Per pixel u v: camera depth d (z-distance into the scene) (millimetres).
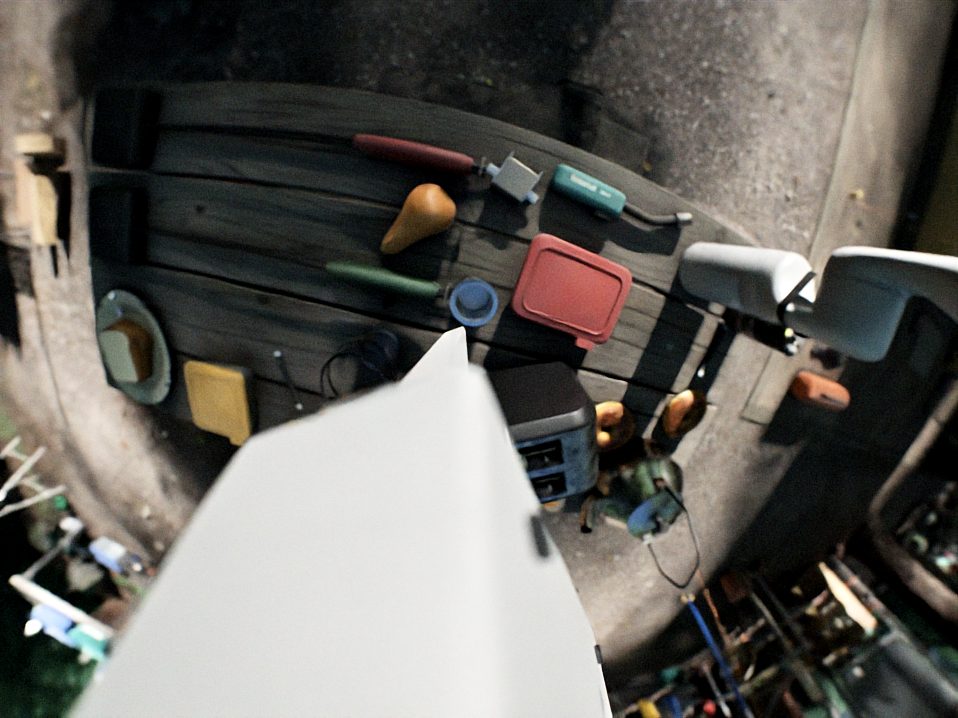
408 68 802
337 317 476
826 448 1754
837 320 206
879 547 2176
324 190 406
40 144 658
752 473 1721
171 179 361
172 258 411
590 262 414
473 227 825
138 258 382
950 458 1933
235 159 369
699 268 423
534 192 427
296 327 477
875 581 3897
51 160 746
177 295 435
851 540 2533
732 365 551
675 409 549
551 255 411
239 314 460
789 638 2478
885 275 162
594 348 520
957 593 3500
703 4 765
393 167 402
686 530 1867
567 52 881
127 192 322
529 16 822
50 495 1582
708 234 456
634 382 567
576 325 448
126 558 1714
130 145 293
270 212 407
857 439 1775
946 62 688
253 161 374
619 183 425
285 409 530
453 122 384
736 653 2222
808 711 3981
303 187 401
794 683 4744
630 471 524
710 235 456
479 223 440
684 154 1034
